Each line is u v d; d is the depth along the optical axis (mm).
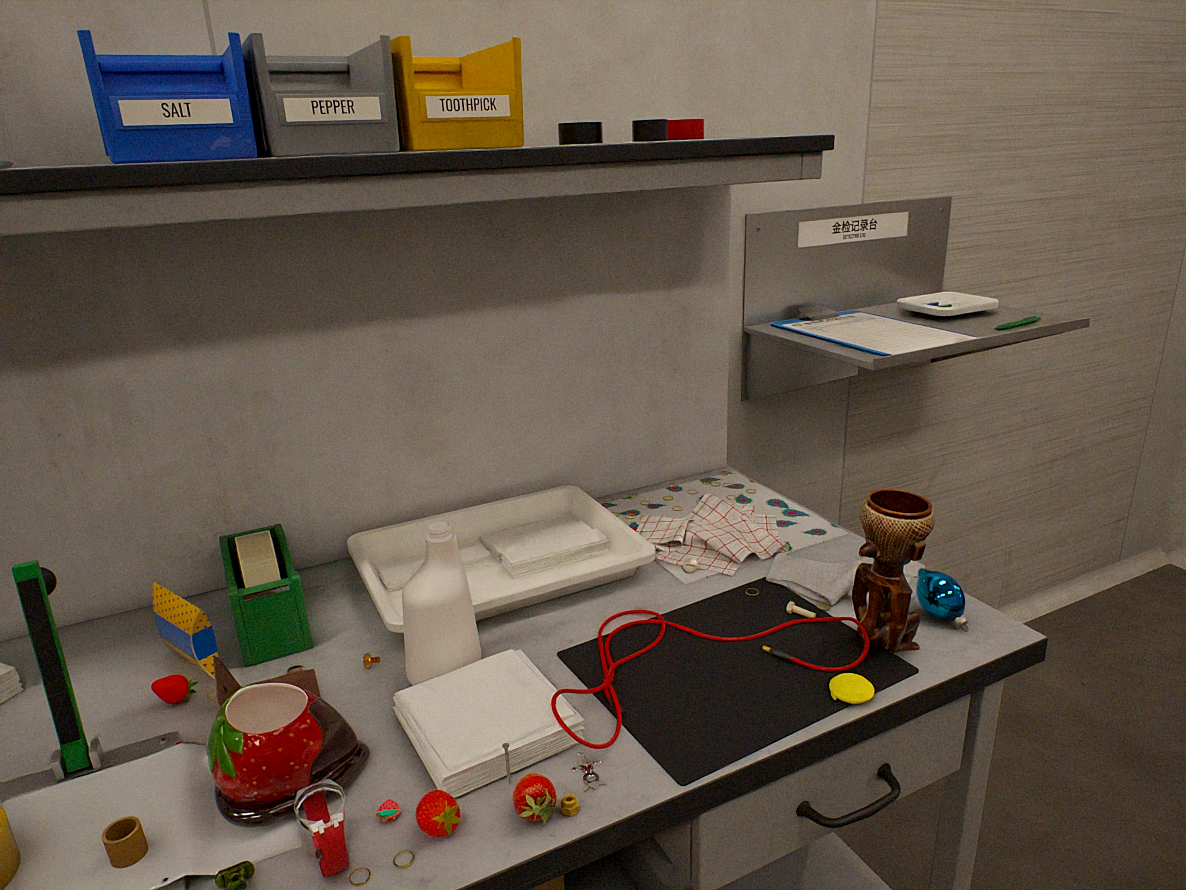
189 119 871
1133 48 1955
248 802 797
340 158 920
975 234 1901
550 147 1025
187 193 873
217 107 880
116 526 1154
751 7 1474
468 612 988
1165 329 2365
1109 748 1913
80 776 863
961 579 2279
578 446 1460
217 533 1220
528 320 1344
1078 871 1603
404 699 927
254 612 1044
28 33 1035
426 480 1347
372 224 1189
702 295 1483
